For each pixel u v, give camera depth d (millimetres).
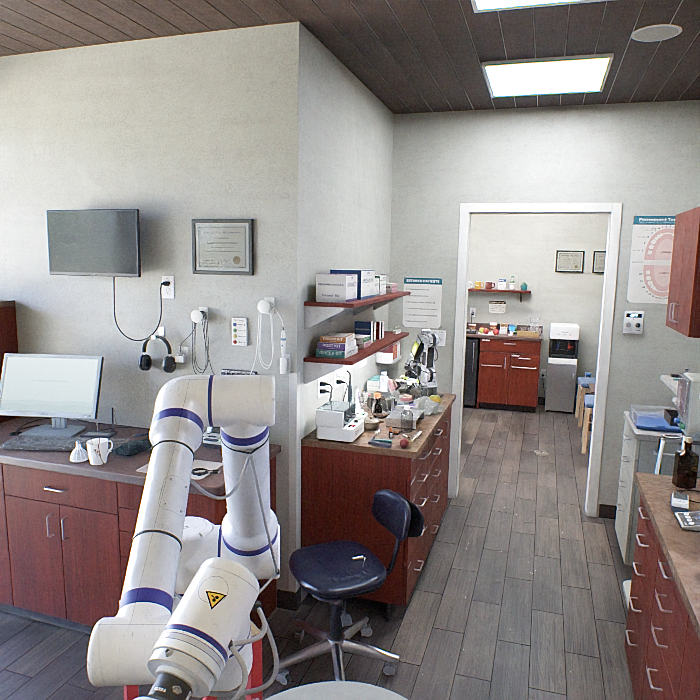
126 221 2886
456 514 4231
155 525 1088
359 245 3680
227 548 1687
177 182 2902
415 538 3042
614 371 4058
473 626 2926
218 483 2409
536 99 3790
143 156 2939
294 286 2793
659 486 2347
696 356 3893
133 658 909
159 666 808
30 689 2426
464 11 2470
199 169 2857
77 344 3217
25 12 2537
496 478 4950
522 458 5468
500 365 7102
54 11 2526
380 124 3956
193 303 2967
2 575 2820
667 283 3886
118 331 3125
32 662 2590
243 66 2720
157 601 986
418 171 4269
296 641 2752
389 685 2505
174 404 1308
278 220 2772
